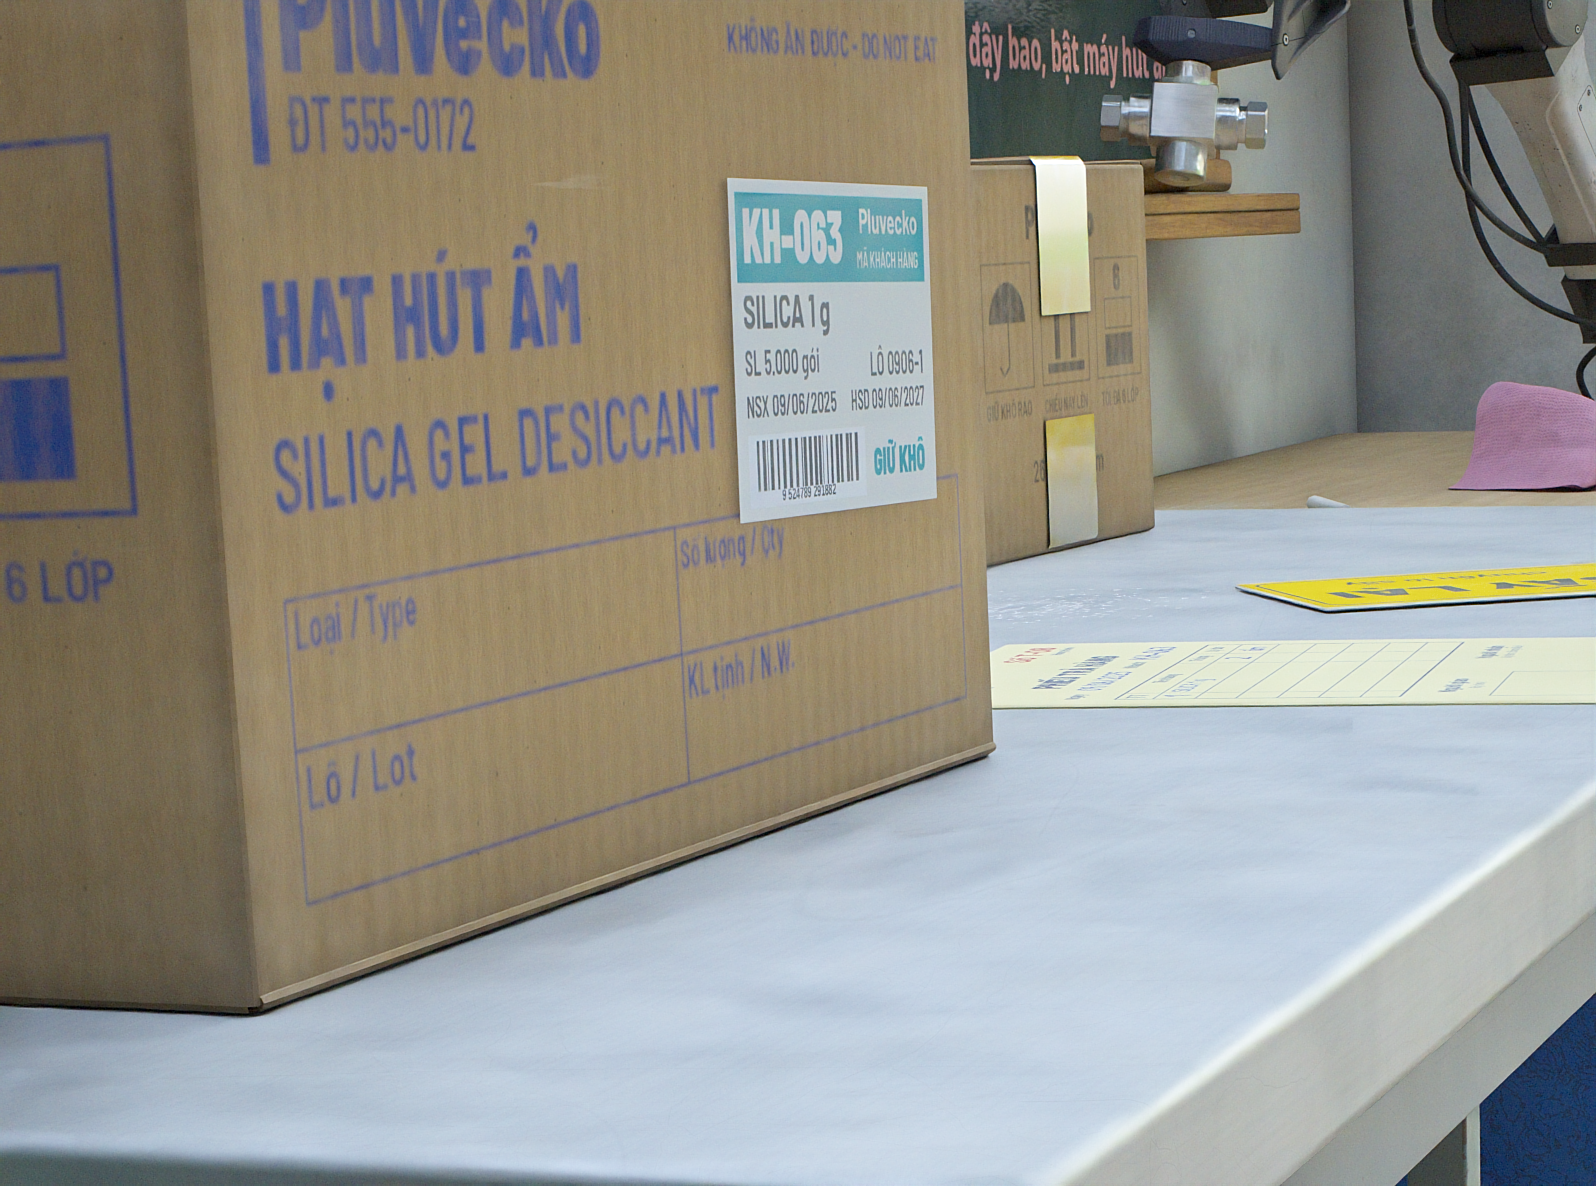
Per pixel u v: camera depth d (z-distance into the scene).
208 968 0.653
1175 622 1.224
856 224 0.842
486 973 0.683
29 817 0.661
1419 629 1.174
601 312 0.744
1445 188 3.171
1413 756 0.900
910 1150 0.537
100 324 0.632
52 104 0.626
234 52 0.626
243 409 0.636
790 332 0.816
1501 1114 2.918
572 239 0.733
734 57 0.787
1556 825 0.811
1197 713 0.996
